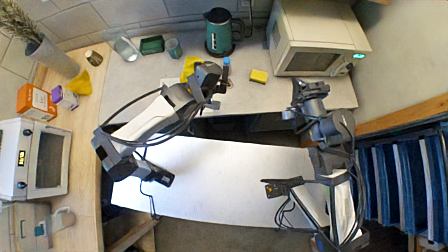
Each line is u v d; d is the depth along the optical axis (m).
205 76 0.361
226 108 0.788
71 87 0.793
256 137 1.666
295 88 0.448
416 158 0.780
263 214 0.695
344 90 0.822
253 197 0.713
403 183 0.734
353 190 1.258
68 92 0.730
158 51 0.856
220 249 1.402
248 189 0.722
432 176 0.564
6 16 0.359
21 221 0.503
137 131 0.333
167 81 0.822
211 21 0.654
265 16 0.856
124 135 0.324
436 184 0.536
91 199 0.673
